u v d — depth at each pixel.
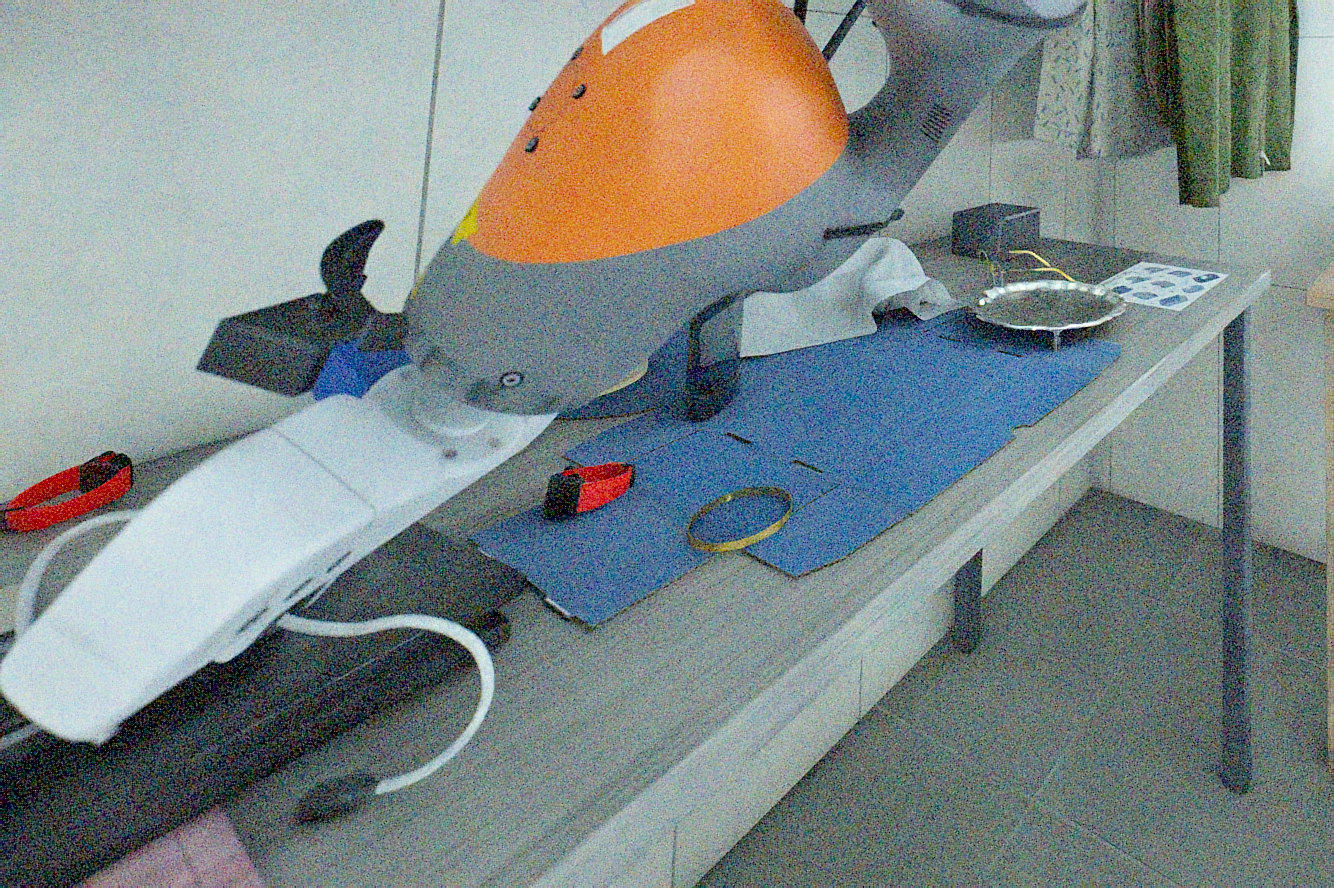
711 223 0.299
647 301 0.303
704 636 0.396
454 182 0.739
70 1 0.542
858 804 1.043
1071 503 1.765
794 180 0.321
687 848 0.929
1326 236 1.626
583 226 0.283
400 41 0.705
